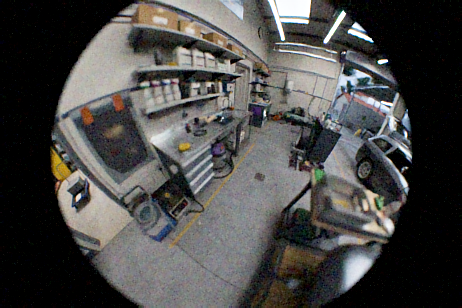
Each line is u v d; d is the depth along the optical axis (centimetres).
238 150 227.6
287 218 107.5
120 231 81.8
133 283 37.8
